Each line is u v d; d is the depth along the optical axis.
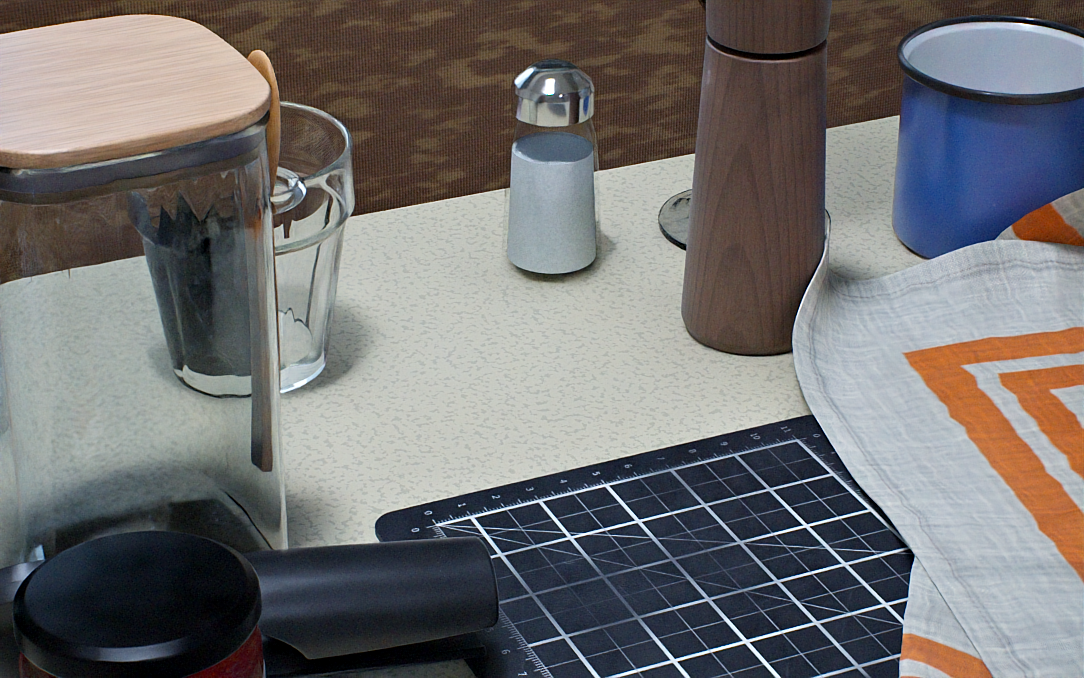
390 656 0.758
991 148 0.982
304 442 0.889
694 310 0.951
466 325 0.968
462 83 1.675
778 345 0.944
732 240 0.927
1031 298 0.979
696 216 0.938
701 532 0.832
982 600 0.790
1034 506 0.846
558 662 0.766
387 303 0.984
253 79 0.733
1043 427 0.894
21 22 1.528
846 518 0.840
